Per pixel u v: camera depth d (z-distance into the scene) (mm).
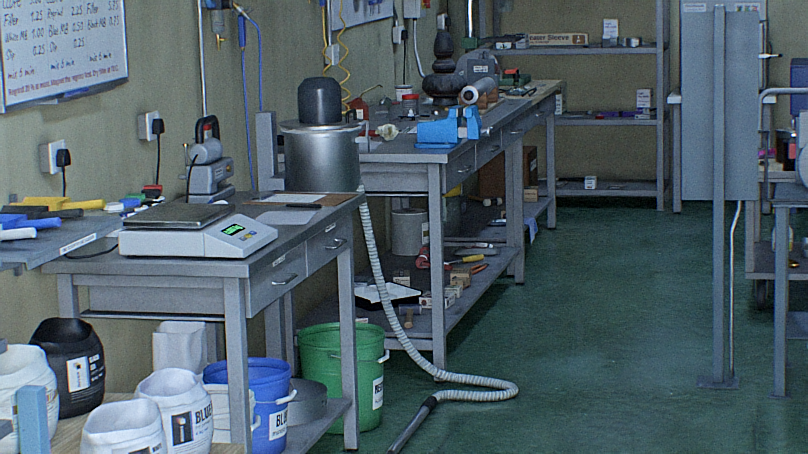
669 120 10524
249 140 6384
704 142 6316
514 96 8768
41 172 4685
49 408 4144
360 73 7904
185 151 5540
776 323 6182
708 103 6286
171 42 5607
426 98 8367
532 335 7263
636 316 7547
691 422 5960
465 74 8950
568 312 7662
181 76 5698
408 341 6492
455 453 5695
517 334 7288
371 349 5917
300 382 5683
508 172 8350
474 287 7353
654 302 7807
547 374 6639
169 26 5588
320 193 5616
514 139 7868
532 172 9921
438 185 6403
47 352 4304
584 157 10727
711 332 7220
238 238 4622
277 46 6696
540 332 7311
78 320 4577
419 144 6514
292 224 5075
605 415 6074
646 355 6878
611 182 10551
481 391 6430
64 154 4674
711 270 8462
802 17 10256
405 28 8742
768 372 6571
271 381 5038
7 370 4268
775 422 5930
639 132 10616
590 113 10466
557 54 10193
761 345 6980
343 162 5813
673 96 9935
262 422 5054
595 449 5692
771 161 7814
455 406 6243
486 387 6482
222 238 4573
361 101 7413
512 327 7415
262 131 5918
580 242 9286
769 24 10309
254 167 6445
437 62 7935
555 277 8410
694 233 9444
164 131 5381
